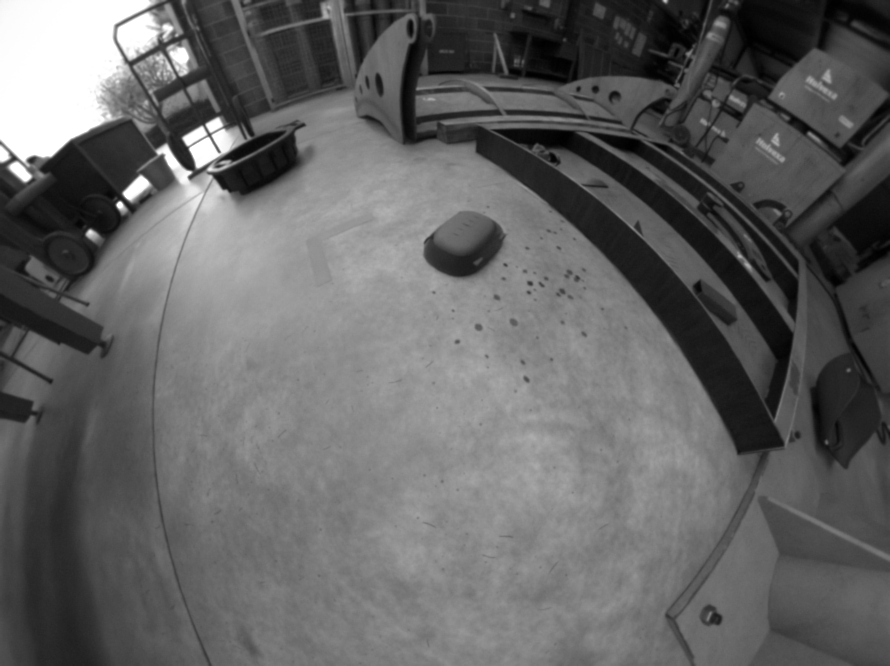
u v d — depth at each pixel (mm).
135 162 948
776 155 523
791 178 509
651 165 932
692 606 165
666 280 397
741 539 200
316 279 497
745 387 274
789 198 578
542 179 596
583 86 1248
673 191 581
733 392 302
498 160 716
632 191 700
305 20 1273
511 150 635
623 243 465
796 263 554
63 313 247
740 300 470
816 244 929
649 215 641
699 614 153
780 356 369
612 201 655
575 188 513
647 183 625
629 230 433
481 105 904
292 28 1292
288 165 804
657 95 853
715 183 837
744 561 176
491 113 922
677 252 558
